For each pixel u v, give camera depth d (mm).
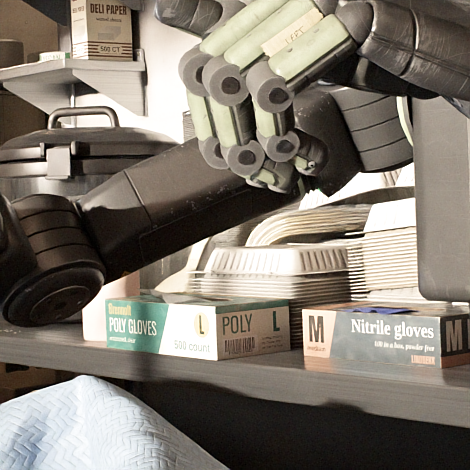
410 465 2374
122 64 2885
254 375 1732
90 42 2857
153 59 2907
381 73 496
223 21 505
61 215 1040
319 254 1948
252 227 2337
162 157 1060
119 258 1055
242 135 459
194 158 1058
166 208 1039
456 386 1469
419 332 1640
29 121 7863
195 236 1085
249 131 460
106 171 2332
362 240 1923
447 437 2303
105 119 3062
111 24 2891
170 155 1060
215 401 2800
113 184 1054
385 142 1069
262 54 449
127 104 2907
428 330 1628
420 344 1639
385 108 1058
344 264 1976
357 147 1081
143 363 1924
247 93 453
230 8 508
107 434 396
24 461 421
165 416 2941
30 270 1006
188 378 1842
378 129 1065
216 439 2804
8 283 1006
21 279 1008
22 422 424
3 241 958
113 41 2894
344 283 1958
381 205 1912
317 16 448
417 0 452
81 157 2351
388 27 433
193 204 1041
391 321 1675
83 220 1055
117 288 2091
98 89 2856
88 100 3113
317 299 1925
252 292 1945
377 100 1057
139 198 1044
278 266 1925
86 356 2040
